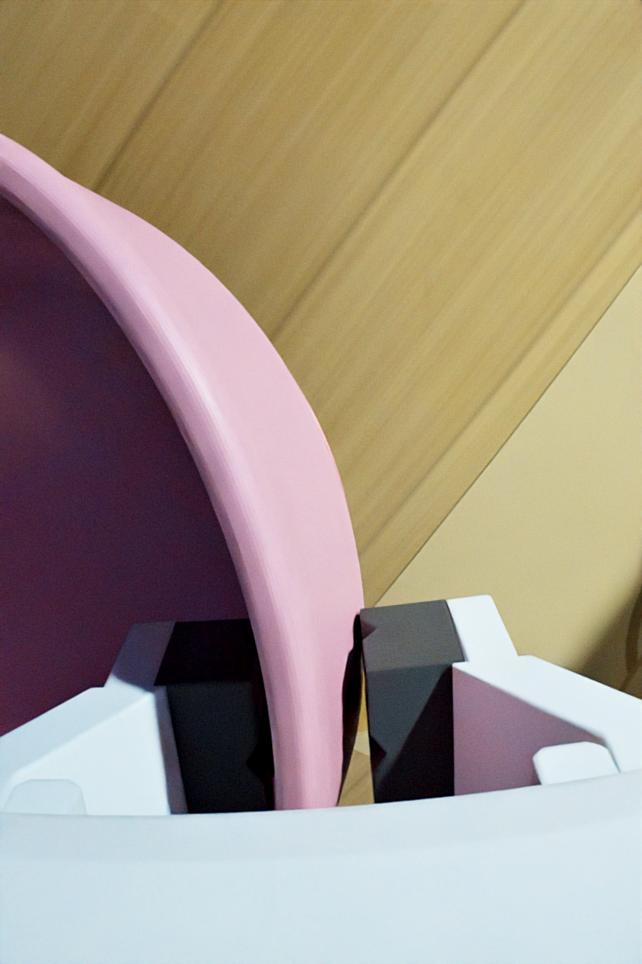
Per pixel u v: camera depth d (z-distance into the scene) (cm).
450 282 15.7
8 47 13.0
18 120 13.7
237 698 7.8
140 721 7.5
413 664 7.8
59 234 6.6
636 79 14.0
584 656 20.0
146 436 11.4
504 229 15.3
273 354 9.5
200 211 14.7
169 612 11.7
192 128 14.1
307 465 8.5
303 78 13.8
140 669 8.1
